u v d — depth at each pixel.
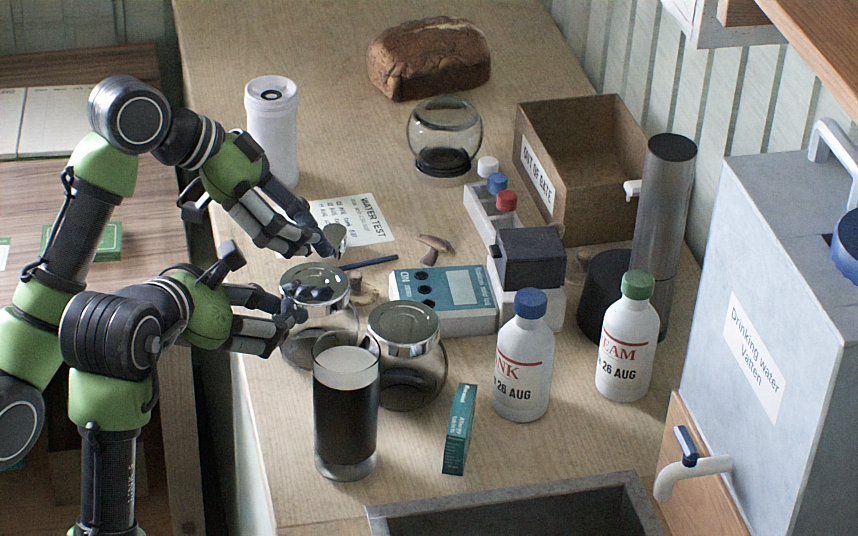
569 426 1.619
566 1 2.291
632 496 1.536
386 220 1.902
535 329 1.561
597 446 1.596
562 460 1.577
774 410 1.237
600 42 2.157
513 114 2.114
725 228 1.303
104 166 1.529
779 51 1.587
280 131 1.887
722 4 1.244
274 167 1.917
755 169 1.281
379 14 2.331
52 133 2.264
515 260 1.686
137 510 2.383
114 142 1.527
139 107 1.525
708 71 1.791
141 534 1.412
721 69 1.743
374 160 2.008
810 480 1.191
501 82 2.182
